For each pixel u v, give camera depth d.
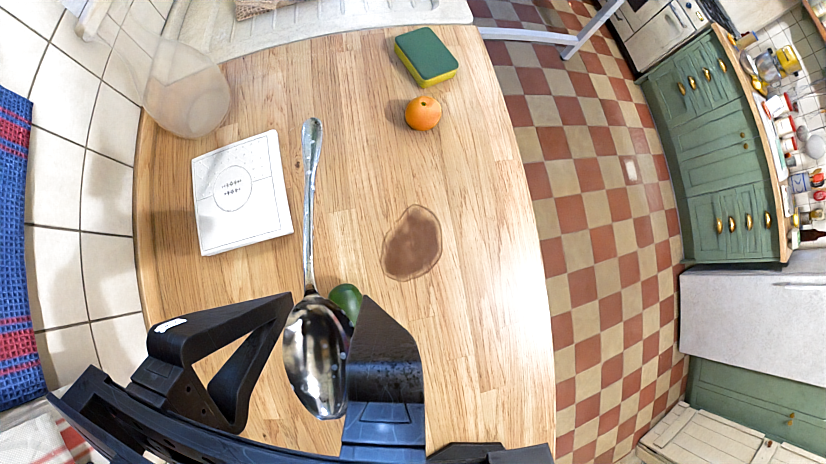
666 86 1.288
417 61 0.381
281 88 0.389
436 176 0.402
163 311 0.336
